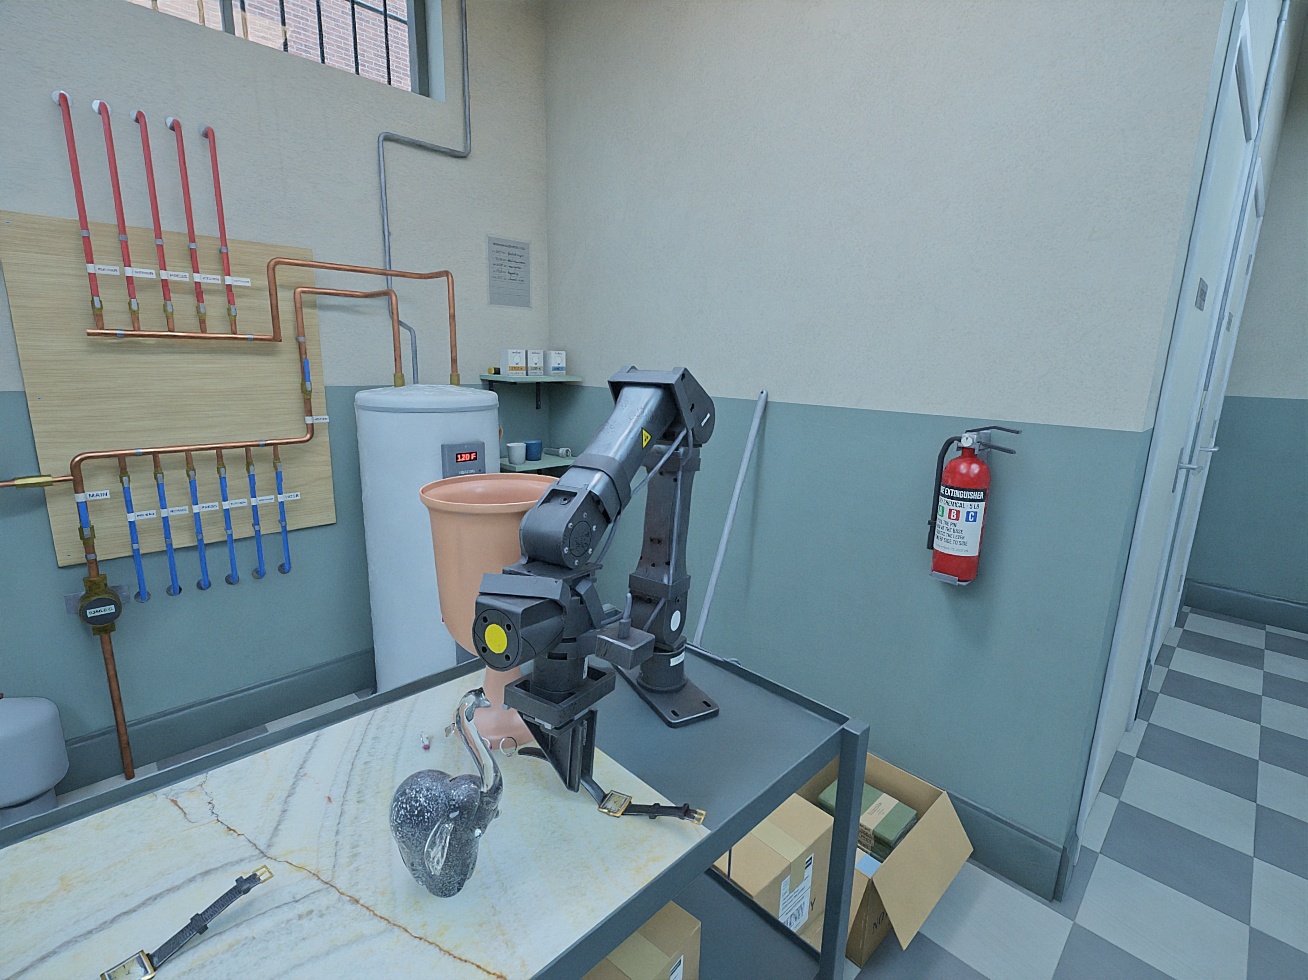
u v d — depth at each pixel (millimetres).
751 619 2143
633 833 586
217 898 506
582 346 2616
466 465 1993
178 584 1957
